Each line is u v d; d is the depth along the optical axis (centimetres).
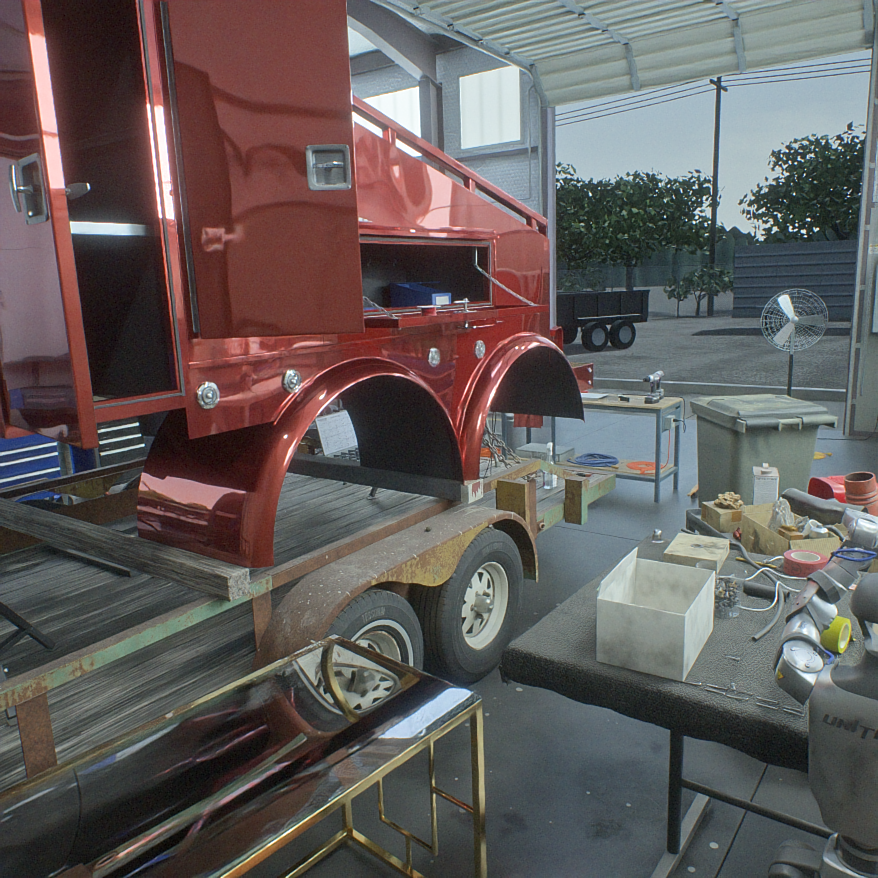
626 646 179.4
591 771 286.7
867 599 126.5
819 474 688.1
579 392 438.0
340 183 216.9
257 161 212.2
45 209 140.7
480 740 202.2
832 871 138.9
